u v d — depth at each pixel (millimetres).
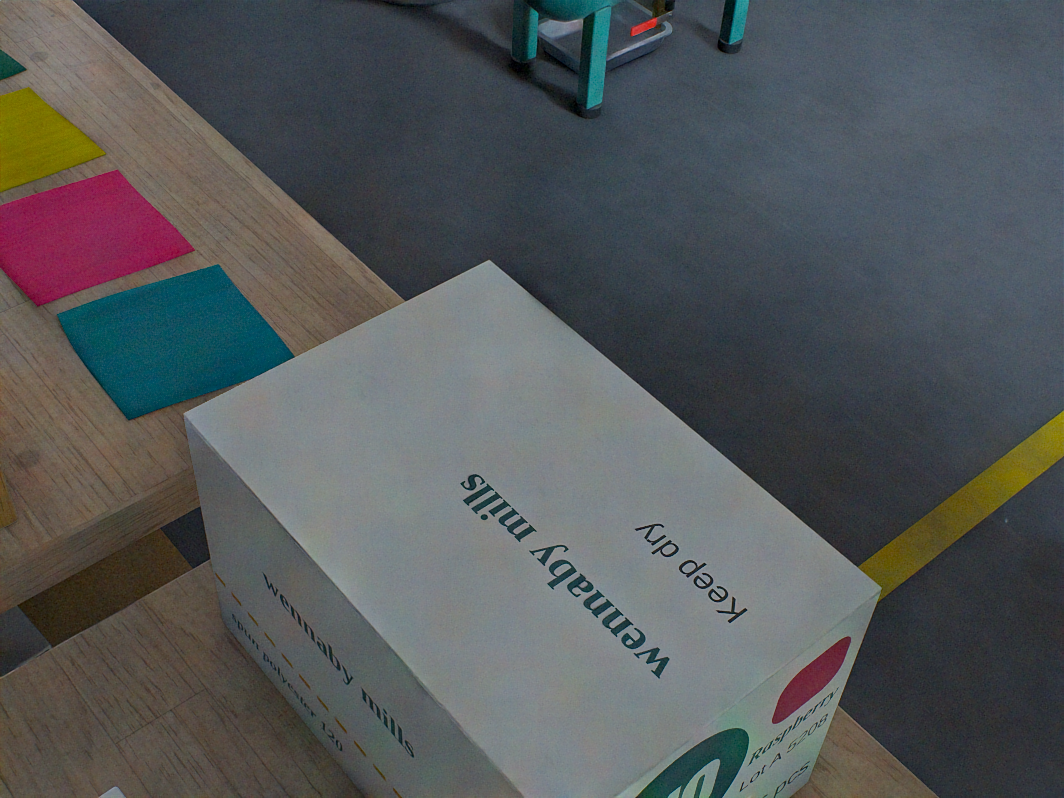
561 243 2118
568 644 451
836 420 1889
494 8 2575
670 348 1971
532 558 474
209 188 815
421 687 441
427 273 2057
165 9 2520
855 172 2278
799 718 501
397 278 2046
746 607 464
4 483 620
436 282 2044
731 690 442
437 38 2496
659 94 2407
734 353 1970
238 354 721
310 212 2141
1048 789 1519
